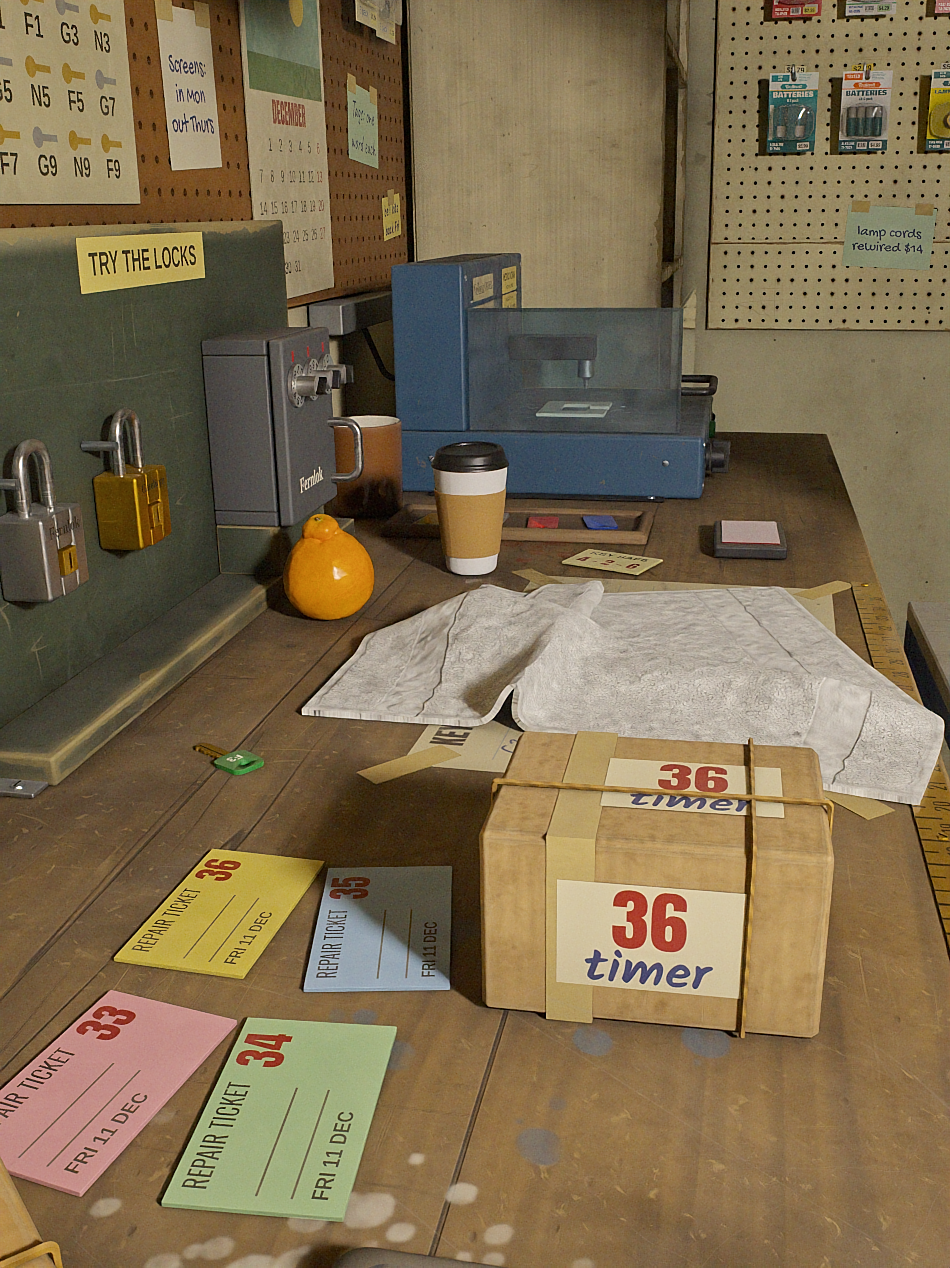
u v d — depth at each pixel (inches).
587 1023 19.18
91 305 32.19
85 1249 15.01
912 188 89.70
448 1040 18.85
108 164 36.66
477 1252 14.91
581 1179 16.03
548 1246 14.98
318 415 41.98
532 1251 14.91
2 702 29.09
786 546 44.10
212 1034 18.93
